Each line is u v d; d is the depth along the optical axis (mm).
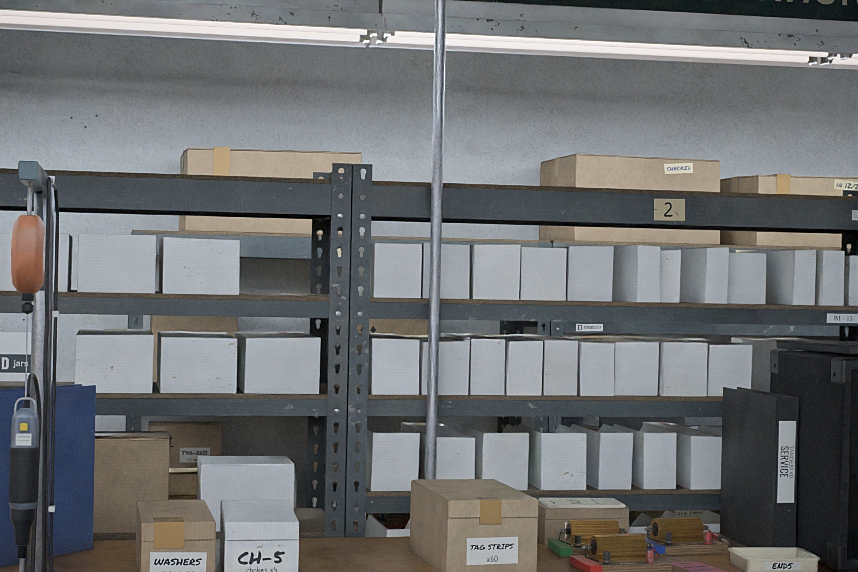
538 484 3138
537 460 3146
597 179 4609
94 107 4759
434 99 3019
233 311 2981
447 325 4985
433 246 3018
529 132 5032
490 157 5007
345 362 3023
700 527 2909
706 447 3177
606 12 3954
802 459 2846
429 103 4965
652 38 3903
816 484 2789
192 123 4818
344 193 3018
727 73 5164
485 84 5001
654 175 4647
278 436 4882
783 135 5205
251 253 4393
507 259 3089
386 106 4938
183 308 2962
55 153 4738
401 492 3051
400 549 2856
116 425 4783
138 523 2610
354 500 3029
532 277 3106
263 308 2992
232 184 2978
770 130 5196
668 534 2857
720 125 5161
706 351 3174
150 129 4793
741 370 3198
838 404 2713
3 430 2601
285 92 4874
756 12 5177
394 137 4944
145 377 2957
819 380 2786
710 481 3180
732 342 3300
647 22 3976
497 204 3082
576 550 2804
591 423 4916
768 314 3198
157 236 4340
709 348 3184
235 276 2989
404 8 3851
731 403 3055
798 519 2858
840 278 3231
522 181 5029
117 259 2953
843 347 2752
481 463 3101
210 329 4704
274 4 3795
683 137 5136
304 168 4438
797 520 2862
